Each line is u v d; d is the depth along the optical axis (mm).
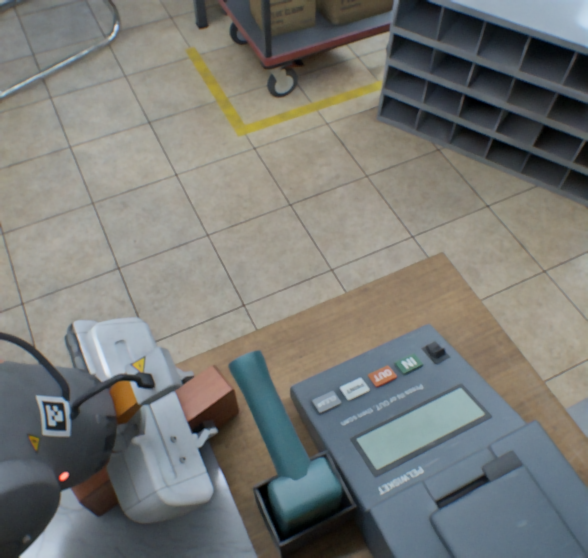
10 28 2540
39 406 419
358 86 2342
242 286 1826
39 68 2397
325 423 625
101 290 1815
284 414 557
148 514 512
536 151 1954
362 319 754
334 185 2055
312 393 657
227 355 726
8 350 1703
